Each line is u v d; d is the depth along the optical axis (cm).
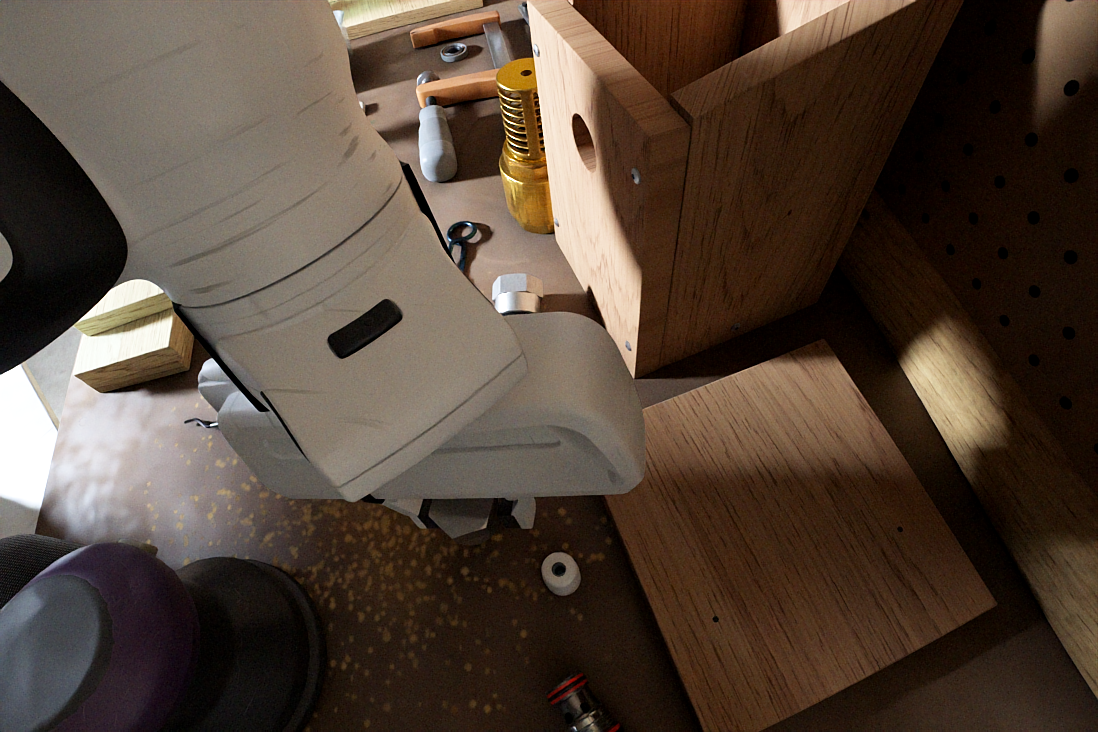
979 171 25.0
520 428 21.7
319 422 13.5
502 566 32.3
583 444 21.1
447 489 25.3
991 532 30.3
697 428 33.6
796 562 29.1
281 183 13.5
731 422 33.6
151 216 12.6
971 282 27.5
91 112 10.6
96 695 18.1
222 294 14.3
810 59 20.1
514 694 28.7
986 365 28.3
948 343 31.0
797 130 23.3
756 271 32.2
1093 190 19.9
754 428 33.3
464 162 50.4
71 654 18.5
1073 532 24.8
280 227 13.8
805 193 27.6
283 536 34.2
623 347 37.1
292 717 27.6
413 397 13.7
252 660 25.6
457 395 14.2
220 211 13.1
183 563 33.6
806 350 35.6
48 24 9.5
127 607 19.9
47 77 10.0
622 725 27.5
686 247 27.6
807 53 20.1
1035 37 20.4
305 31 12.5
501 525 33.6
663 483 32.1
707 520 30.8
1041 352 24.1
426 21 65.7
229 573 28.6
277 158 13.1
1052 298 22.9
